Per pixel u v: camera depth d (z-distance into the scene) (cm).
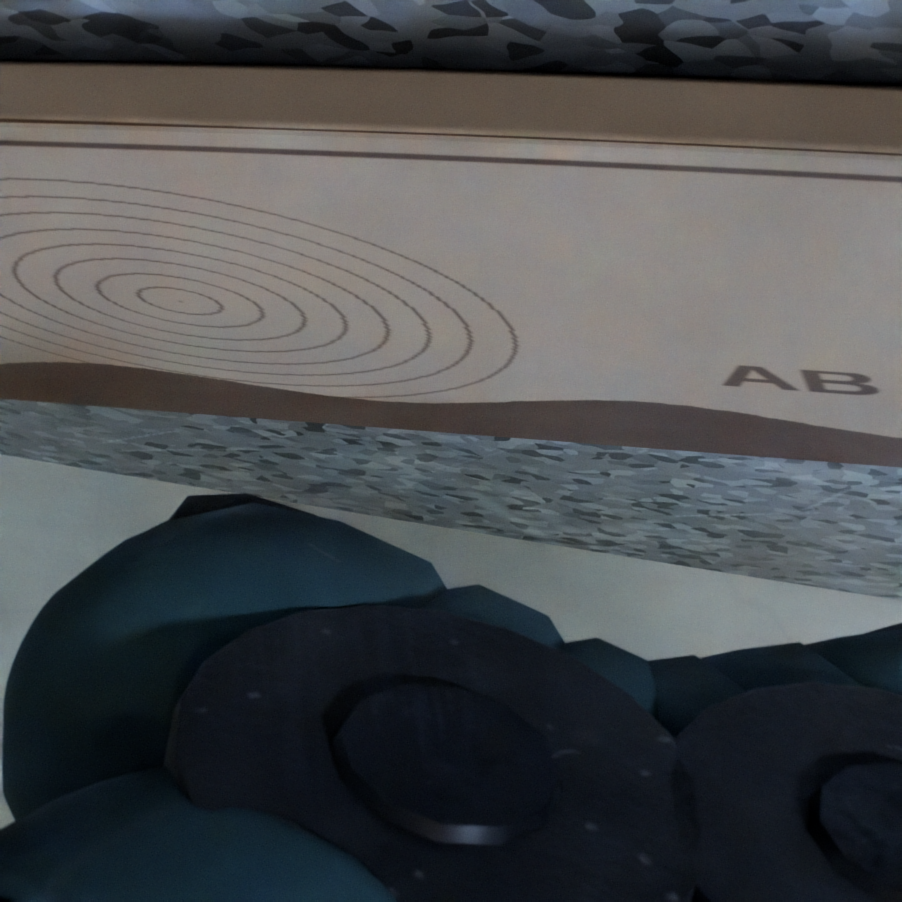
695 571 29.5
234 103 12.4
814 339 14.6
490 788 6.7
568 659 7.5
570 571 29.4
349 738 6.8
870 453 17.1
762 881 6.7
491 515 23.9
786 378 15.5
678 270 13.6
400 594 7.7
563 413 17.3
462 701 7.1
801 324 14.3
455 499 23.3
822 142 11.5
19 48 13.0
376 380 17.2
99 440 23.1
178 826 6.4
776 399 16.1
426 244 13.9
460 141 12.1
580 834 6.7
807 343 14.7
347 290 15.0
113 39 12.7
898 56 11.4
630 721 7.3
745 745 7.3
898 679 7.9
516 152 12.1
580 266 13.8
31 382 18.8
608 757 7.1
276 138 12.4
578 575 29.4
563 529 24.0
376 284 14.8
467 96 12.1
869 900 6.8
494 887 6.5
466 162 12.4
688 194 12.4
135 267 15.2
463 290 14.7
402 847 6.5
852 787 7.1
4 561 28.7
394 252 14.1
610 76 11.9
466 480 22.4
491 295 14.7
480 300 14.8
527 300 14.7
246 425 21.5
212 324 16.3
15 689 7.7
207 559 7.6
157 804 6.5
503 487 22.5
